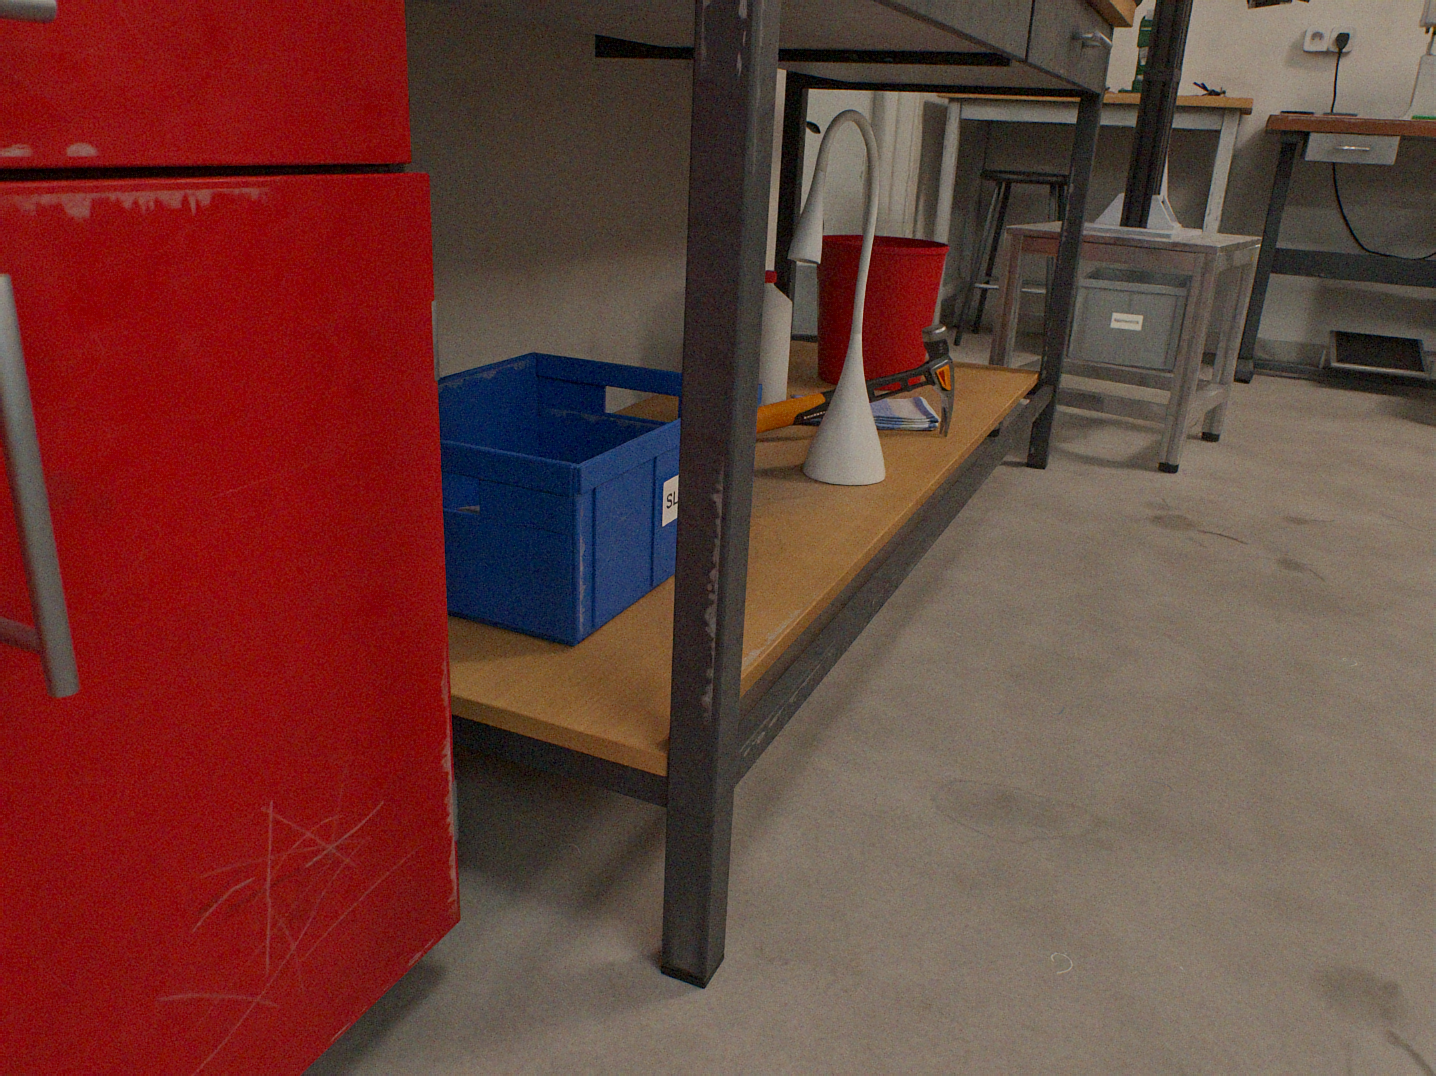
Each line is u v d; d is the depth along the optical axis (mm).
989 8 1144
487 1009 847
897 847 1066
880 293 1979
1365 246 3559
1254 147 3605
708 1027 840
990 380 2197
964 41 1237
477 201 1537
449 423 1236
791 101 2327
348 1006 736
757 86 653
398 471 683
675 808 833
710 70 654
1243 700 1387
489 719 891
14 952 498
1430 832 1129
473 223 1538
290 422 594
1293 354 3727
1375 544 1981
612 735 849
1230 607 1672
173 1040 597
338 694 670
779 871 1023
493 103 1529
